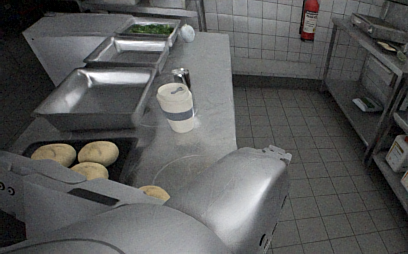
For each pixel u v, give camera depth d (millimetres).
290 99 2725
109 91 727
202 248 58
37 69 2254
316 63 2737
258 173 101
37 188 72
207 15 2067
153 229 52
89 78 707
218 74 944
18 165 76
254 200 89
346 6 2314
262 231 93
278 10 2195
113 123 595
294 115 2498
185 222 61
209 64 997
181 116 608
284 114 2474
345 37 2572
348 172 2038
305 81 2888
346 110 2380
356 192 1893
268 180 100
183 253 52
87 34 1099
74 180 83
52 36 1043
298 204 1697
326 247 1507
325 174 1964
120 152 560
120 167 530
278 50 2506
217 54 1089
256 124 2257
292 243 1479
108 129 610
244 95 2596
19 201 79
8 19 2701
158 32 1065
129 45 931
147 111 694
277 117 2409
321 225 1614
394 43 2029
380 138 1824
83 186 82
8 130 1622
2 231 378
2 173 76
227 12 2093
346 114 2348
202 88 844
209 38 1228
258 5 2116
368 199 1867
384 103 2646
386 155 1976
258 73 2651
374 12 2425
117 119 588
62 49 1098
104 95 708
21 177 77
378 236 1644
